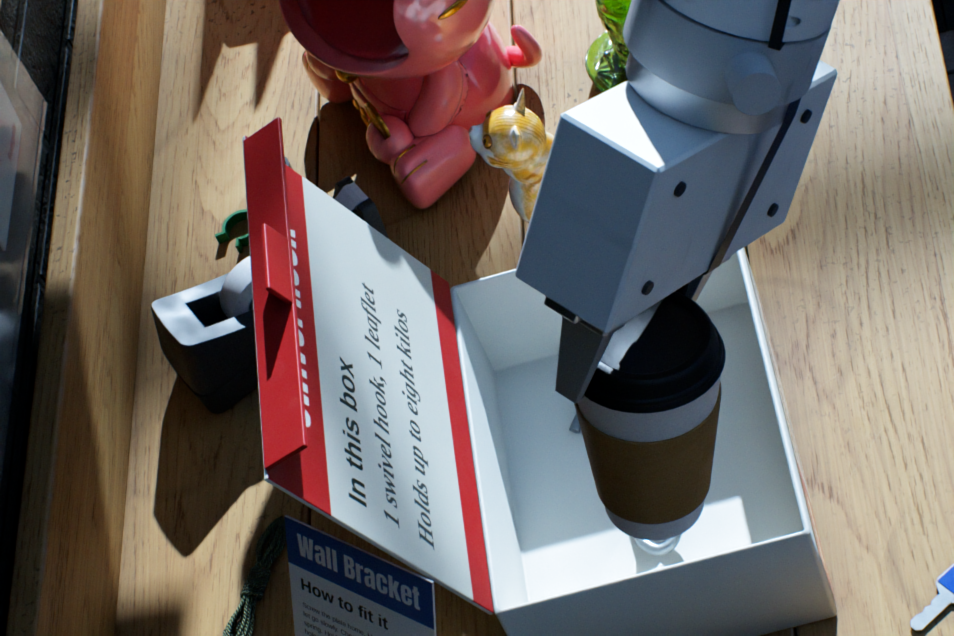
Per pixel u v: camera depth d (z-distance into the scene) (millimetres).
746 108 881
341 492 1189
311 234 1296
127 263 1573
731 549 1335
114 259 1551
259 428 1491
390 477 1235
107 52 1618
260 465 1473
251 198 1257
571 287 922
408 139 1541
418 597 1226
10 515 1386
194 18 1748
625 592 1252
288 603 1403
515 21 1650
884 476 1339
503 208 1546
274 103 1668
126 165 1610
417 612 1232
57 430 1403
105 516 1447
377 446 1240
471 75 1542
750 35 880
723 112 904
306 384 1213
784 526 1334
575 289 921
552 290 928
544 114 1587
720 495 1359
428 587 1217
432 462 1278
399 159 1534
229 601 1416
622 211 894
